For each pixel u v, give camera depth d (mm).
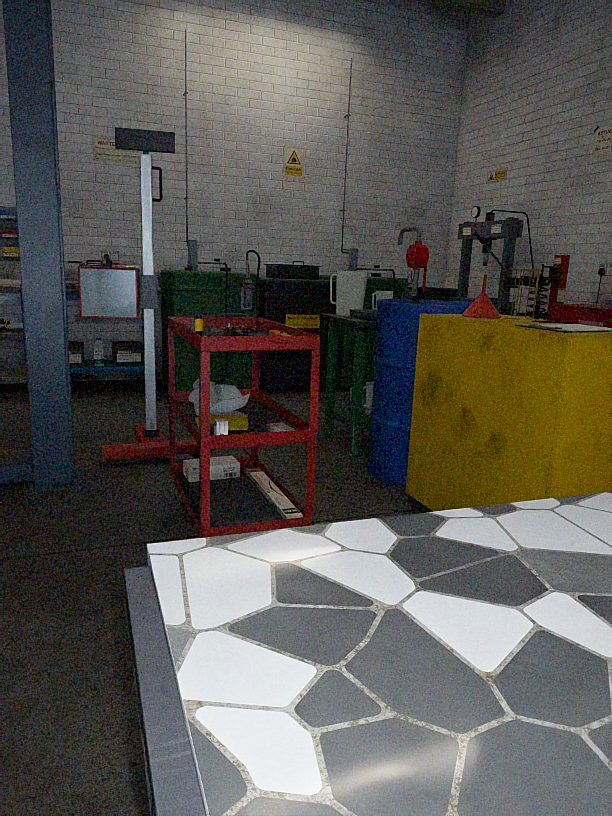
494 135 5737
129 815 1206
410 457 2835
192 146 5380
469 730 457
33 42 2473
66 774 1296
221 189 5551
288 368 5366
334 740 442
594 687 511
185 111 5224
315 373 2124
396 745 440
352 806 388
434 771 418
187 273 4874
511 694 498
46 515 2597
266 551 731
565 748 443
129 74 5077
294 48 5494
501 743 445
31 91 2509
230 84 5373
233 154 5518
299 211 5854
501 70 5604
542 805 395
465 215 6212
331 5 5522
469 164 6112
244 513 2267
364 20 5657
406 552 743
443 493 2591
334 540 768
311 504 2239
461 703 485
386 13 5714
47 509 2659
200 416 2022
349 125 5834
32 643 1732
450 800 396
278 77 5503
